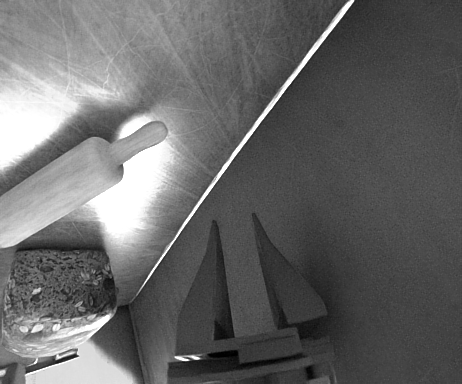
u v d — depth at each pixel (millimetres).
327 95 140
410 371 92
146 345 558
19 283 176
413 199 99
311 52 165
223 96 161
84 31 86
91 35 89
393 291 104
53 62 90
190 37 112
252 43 130
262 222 192
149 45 106
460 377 75
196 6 98
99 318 219
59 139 127
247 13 111
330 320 134
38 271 196
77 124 125
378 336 108
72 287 212
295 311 86
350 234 128
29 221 126
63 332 187
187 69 129
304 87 156
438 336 84
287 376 77
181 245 330
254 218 137
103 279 246
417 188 97
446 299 83
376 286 112
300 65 174
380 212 113
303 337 114
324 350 76
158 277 430
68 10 76
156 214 270
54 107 109
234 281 222
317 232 148
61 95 106
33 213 123
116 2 82
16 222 122
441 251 87
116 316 683
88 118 126
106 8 83
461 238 81
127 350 630
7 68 82
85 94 112
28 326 164
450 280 83
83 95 112
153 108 144
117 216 235
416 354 91
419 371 88
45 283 194
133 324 670
